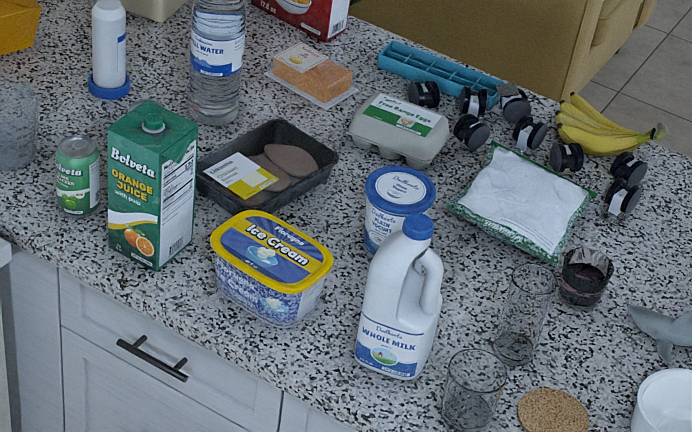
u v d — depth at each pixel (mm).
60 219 1969
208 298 1874
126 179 1820
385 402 1759
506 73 3668
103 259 1912
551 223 2042
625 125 3961
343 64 2385
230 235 1849
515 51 3615
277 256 1826
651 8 4105
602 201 2158
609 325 1928
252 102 2260
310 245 1852
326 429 1855
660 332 1895
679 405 1784
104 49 2159
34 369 2188
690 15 4529
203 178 2009
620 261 2044
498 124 2295
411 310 1735
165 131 1796
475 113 2264
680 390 1790
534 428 1746
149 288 1876
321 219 2039
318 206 2063
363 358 1790
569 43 3517
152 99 2233
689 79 4206
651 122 3990
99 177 1953
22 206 1981
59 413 2222
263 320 1848
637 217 2136
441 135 2154
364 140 2161
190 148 1825
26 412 2282
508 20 3574
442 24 3697
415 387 1787
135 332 1982
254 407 1921
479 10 3605
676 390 1789
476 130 2171
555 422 1759
